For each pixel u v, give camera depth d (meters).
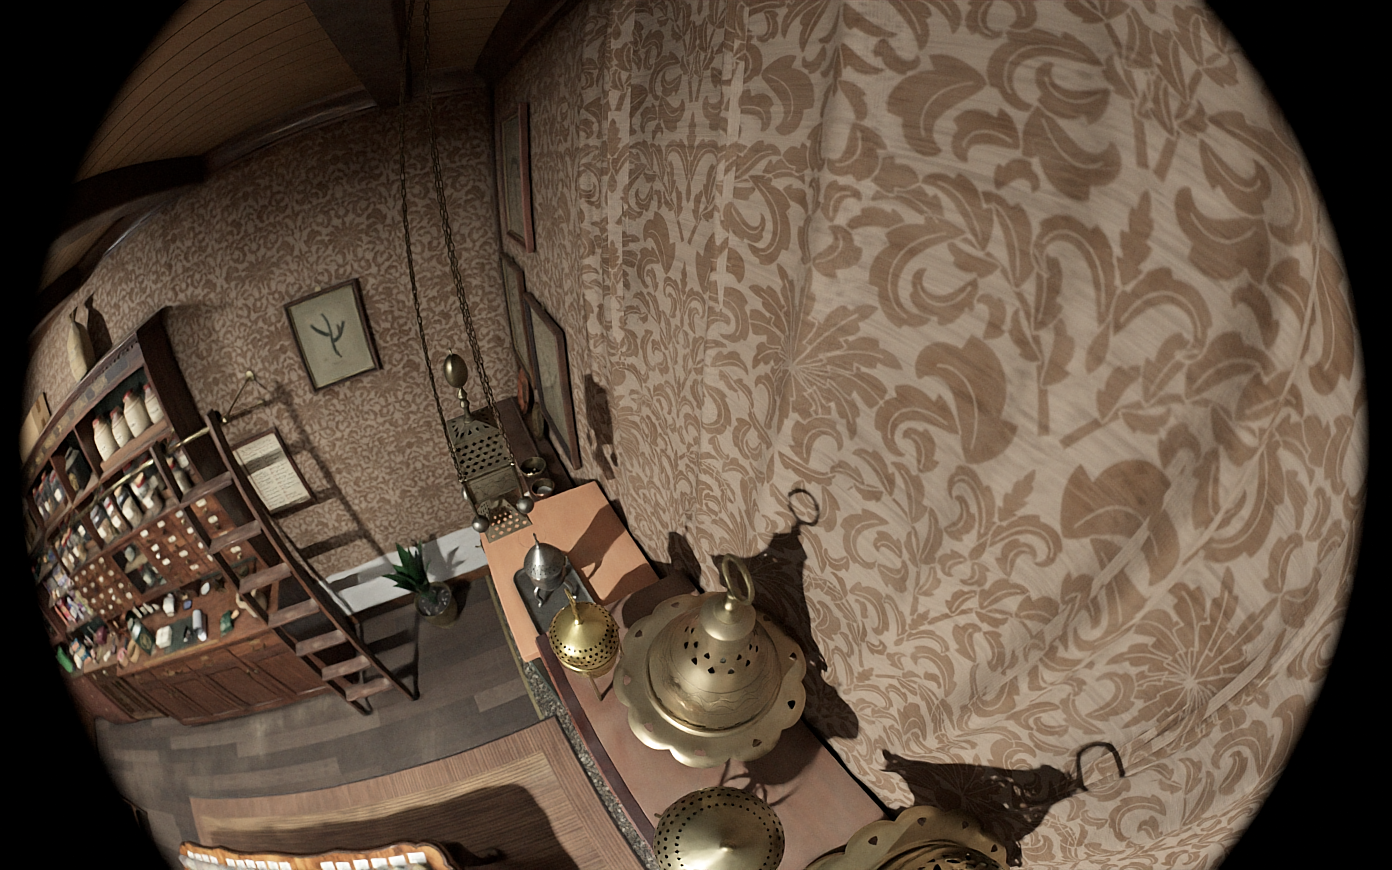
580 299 0.879
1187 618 0.115
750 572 0.576
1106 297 0.141
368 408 1.627
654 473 0.807
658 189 0.488
